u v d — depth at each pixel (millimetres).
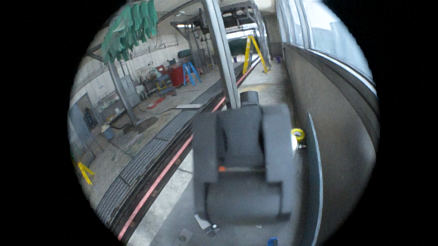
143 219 1106
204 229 336
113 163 2163
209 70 8163
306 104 1270
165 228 358
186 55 9173
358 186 181
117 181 1761
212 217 92
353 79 269
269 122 98
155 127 3095
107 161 2265
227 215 89
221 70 1547
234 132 121
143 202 1211
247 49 4556
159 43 6940
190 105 3587
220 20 1263
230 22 5598
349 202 197
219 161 128
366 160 177
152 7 1209
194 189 102
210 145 106
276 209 80
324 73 594
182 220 391
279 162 89
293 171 85
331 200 352
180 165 1848
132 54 5308
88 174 1887
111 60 1861
